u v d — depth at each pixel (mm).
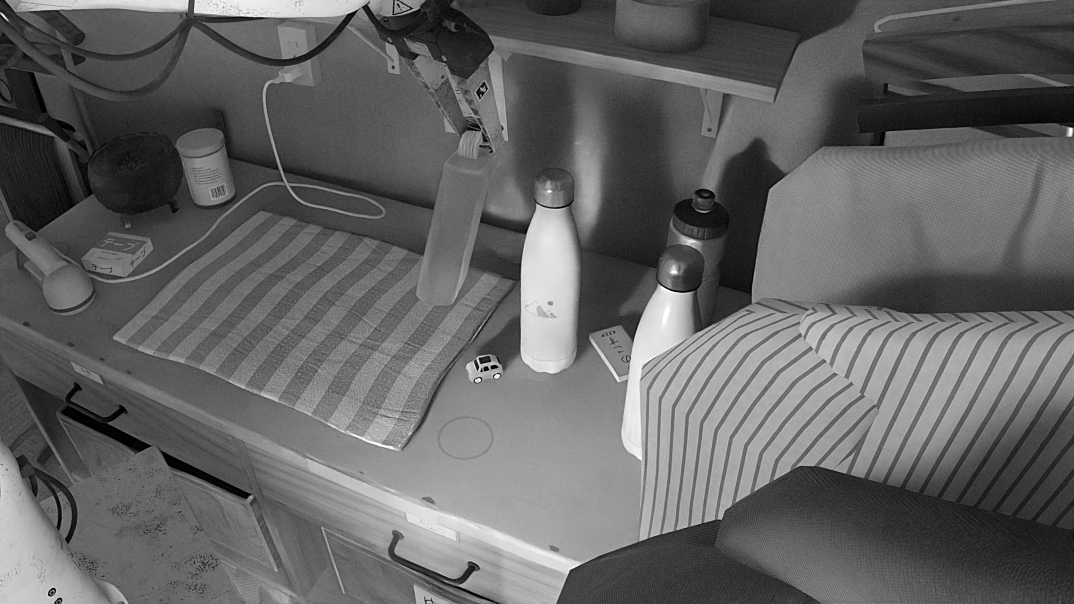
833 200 331
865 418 268
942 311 327
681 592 221
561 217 822
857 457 283
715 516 349
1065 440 227
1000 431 241
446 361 953
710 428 320
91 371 1003
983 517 168
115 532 775
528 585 838
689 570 225
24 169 1348
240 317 1013
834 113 914
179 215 1218
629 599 238
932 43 446
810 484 196
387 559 1031
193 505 1179
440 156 1208
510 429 883
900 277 329
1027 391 228
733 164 1012
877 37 490
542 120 1093
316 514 955
